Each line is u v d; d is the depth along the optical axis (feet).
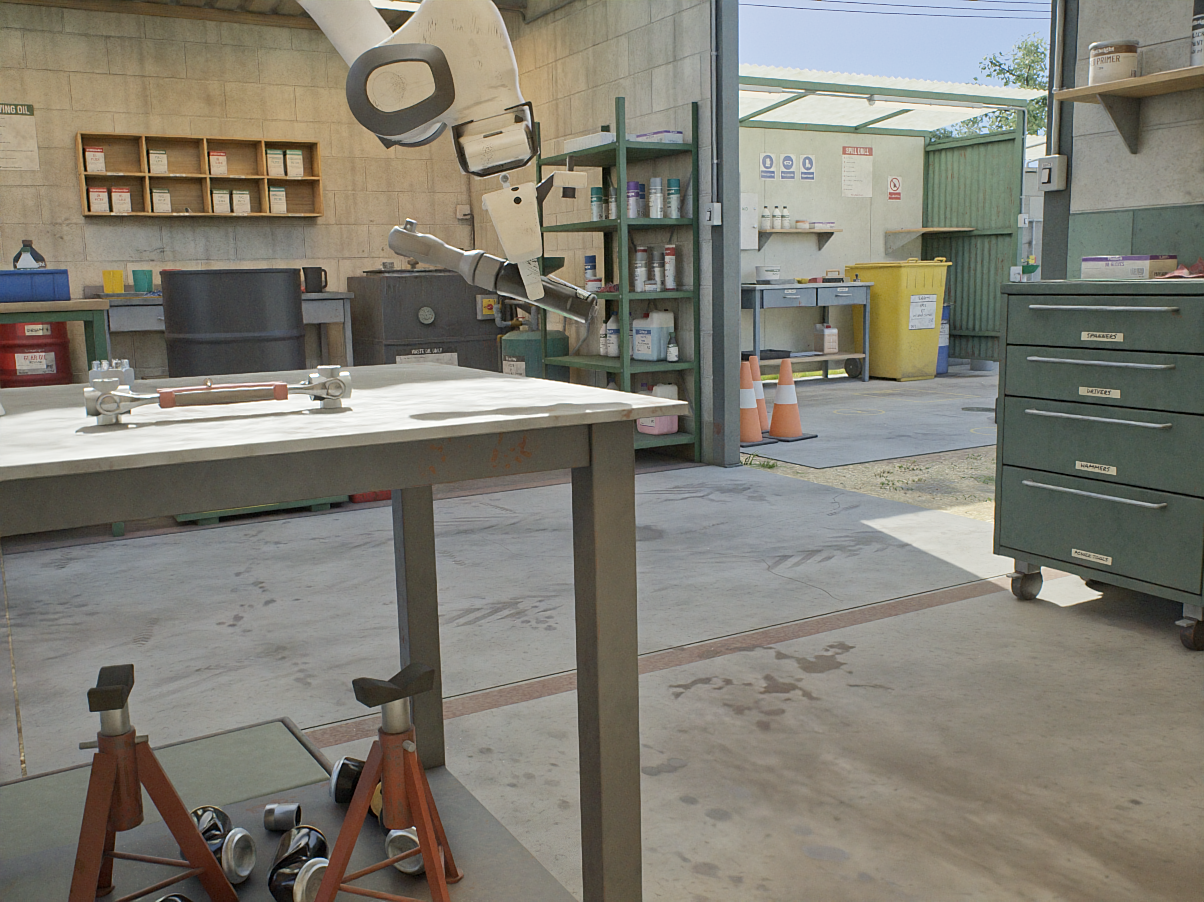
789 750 7.326
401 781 4.088
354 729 7.836
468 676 8.831
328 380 3.606
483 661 9.168
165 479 2.967
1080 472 9.608
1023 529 10.202
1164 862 5.850
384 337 22.905
